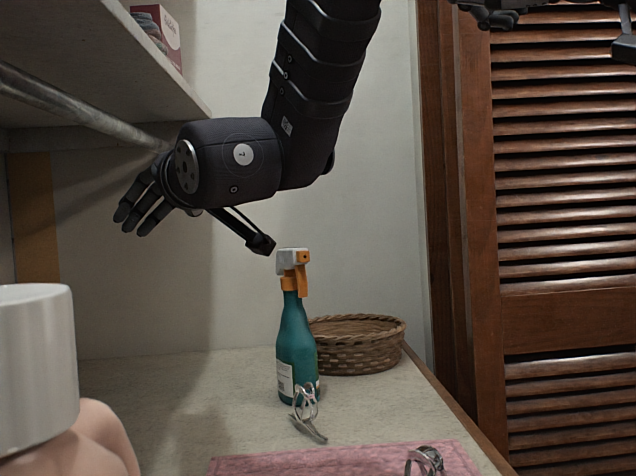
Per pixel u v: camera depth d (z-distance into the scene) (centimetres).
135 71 78.7
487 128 105.8
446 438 75.8
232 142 52.4
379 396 92.7
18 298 18.5
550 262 109.9
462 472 65.5
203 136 51.8
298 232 128.9
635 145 110.1
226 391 99.7
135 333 128.3
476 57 105.0
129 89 90.2
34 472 18.4
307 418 81.6
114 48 67.2
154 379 109.5
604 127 109.2
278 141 55.6
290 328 90.6
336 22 46.8
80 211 126.7
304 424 79.8
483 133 105.7
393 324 115.9
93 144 124.2
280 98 54.6
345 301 130.0
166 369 115.7
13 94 51.2
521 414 110.5
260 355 121.5
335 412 86.9
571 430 111.5
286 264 90.8
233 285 128.8
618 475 113.2
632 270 112.7
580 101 109.7
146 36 68.9
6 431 17.8
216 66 126.6
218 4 126.1
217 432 82.2
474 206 106.0
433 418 82.7
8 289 21.0
